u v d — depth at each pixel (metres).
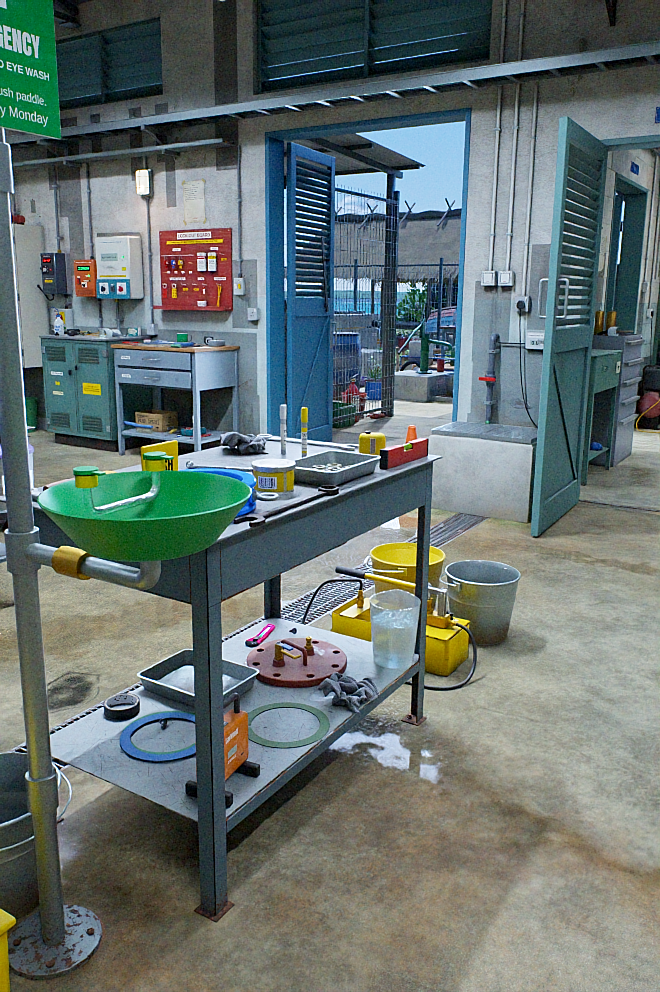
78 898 1.699
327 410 6.904
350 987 1.486
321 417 6.821
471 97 4.906
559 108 4.652
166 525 1.078
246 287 6.057
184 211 6.230
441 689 2.612
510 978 1.510
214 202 6.065
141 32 6.253
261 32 5.656
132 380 6.150
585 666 2.797
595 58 4.274
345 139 7.281
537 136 4.746
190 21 5.876
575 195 4.131
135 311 6.698
